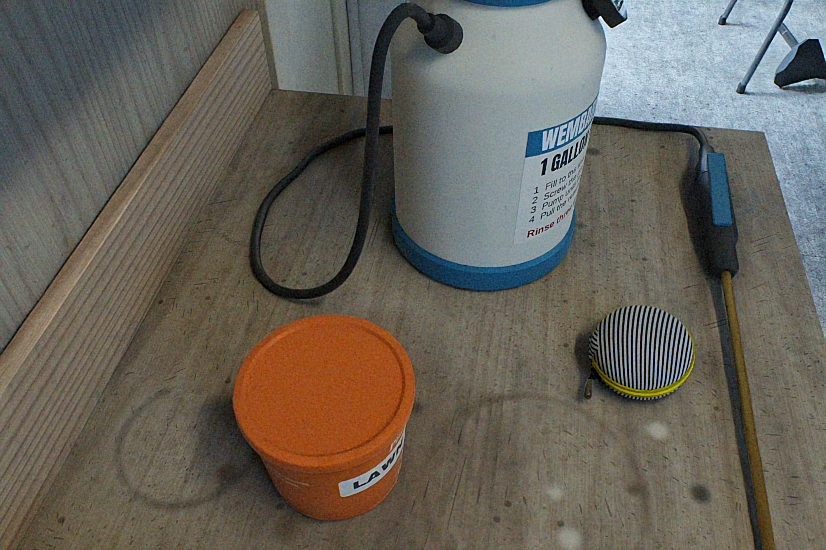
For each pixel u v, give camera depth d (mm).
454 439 534
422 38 506
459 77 492
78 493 506
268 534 484
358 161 767
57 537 484
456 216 580
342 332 480
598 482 509
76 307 514
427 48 502
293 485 449
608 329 557
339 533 484
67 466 520
